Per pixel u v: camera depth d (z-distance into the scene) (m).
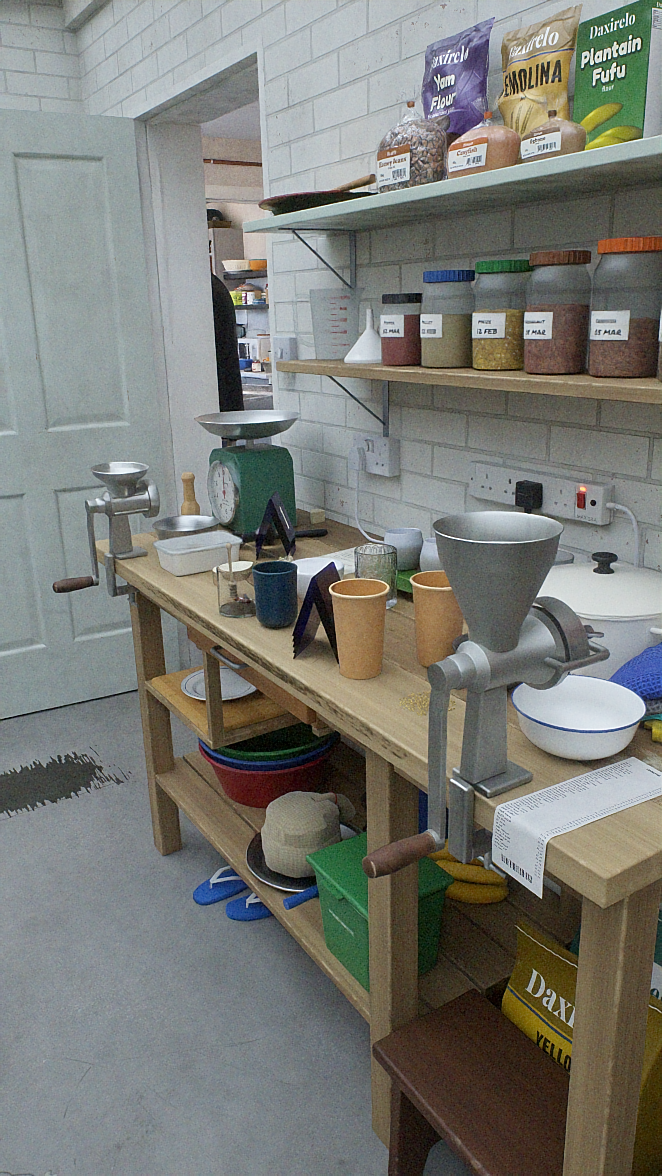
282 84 2.109
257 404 6.183
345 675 1.302
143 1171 1.495
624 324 1.240
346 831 1.993
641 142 1.078
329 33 1.917
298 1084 1.654
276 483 2.141
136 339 3.047
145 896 2.200
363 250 1.959
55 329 2.920
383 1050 1.369
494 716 0.970
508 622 0.915
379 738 1.140
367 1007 1.506
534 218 1.525
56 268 2.873
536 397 1.599
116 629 3.301
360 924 1.487
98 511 1.924
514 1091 1.291
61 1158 1.522
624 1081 1.012
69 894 2.216
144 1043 1.757
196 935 2.057
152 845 2.410
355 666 1.286
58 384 2.970
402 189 1.476
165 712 2.256
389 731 1.133
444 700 0.924
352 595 1.326
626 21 1.222
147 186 2.984
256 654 1.417
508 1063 1.339
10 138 2.711
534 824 0.920
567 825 0.918
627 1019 0.981
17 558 3.057
